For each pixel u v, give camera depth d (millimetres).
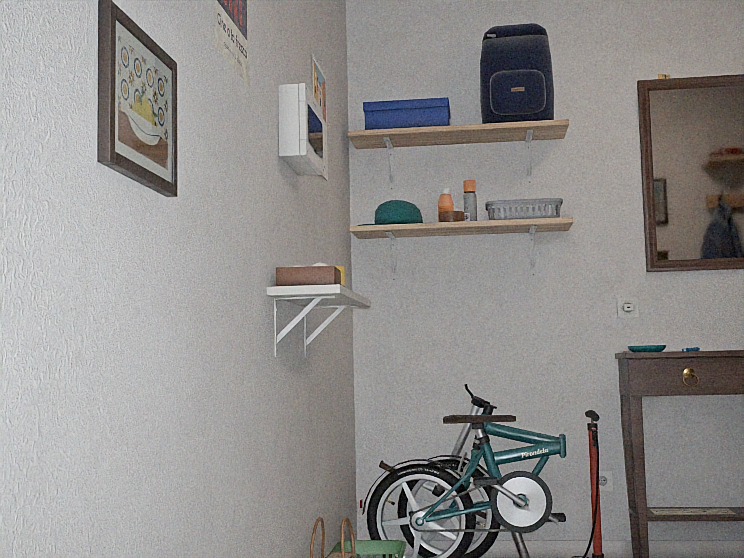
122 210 1446
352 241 3943
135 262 1493
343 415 3579
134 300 1483
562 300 3814
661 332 3755
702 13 3842
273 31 2570
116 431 1394
